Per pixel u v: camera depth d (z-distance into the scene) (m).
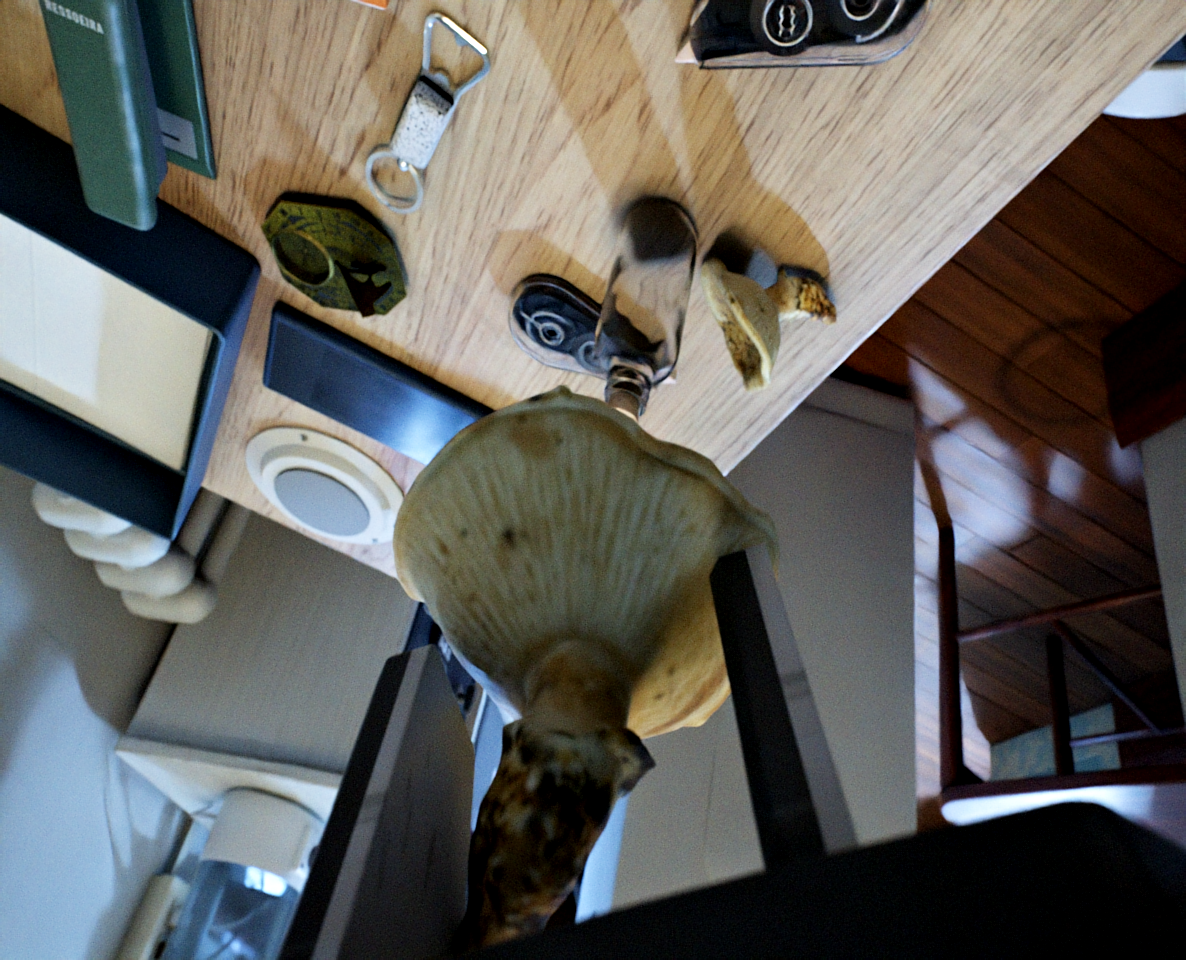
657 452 0.130
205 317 0.490
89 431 0.682
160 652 1.414
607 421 0.132
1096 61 0.346
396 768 0.115
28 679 1.191
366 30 0.402
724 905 0.069
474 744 1.746
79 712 1.273
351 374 0.561
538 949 0.071
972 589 1.928
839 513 1.386
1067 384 1.482
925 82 0.364
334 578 1.404
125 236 0.486
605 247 0.458
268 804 1.275
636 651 0.130
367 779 0.114
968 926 0.063
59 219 0.473
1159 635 1.898
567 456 0.132
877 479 1.428
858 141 0.388
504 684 0.137
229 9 0.411
